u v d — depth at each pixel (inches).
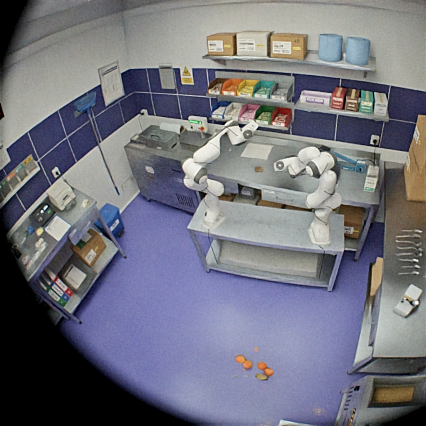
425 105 87.40
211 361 62.62
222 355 65.27
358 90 89.33
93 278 74.30
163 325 71.85
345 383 56.09
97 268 78.91
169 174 106.93
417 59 80.21
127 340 62.18
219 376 57.87
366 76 88.83
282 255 93.71
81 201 75.78
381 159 103.72
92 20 80.90
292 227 82.62
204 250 104.89
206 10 90.61
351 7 77.91
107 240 92.38
